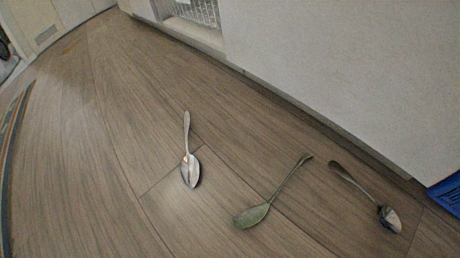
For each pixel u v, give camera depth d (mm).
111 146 377
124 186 312
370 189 287
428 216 223
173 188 314
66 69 714
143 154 363
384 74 178
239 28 319
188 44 662
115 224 257
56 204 259
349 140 361
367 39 170
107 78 576
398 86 171
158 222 270
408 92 163
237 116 421
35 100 564
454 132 130
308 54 248
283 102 442
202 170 338
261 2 245
